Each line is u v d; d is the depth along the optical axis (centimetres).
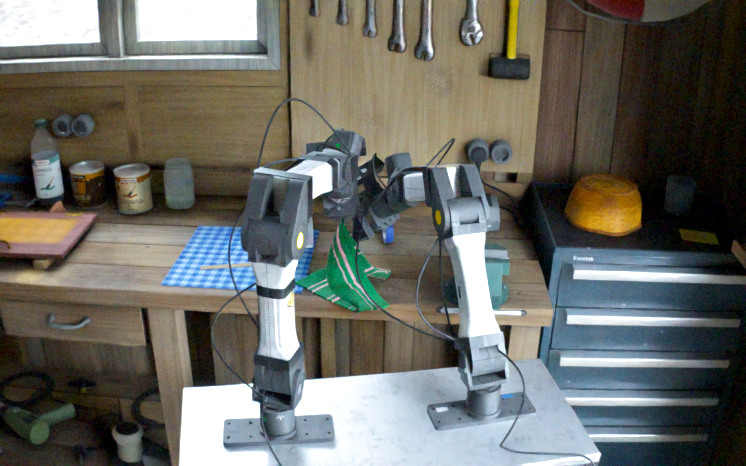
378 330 248.6
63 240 185.2
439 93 209.1
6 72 213.5
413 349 252.3
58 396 237.9
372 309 163.8
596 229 189.2
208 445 131.6
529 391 148.5
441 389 149.0
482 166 217.2
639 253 178.8
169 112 216.7
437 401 145.4
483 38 201.9
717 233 191.2
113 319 178.7
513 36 197.6
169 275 177.0
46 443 216.3
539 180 224.3
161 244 193.0
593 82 211.2
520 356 176.0
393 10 200.1
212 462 127.5
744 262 166.9
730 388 194.0
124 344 181.7
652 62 207.5
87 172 208.4
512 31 197.1
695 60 206.2
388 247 193.9
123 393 241.8
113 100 215.9
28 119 219.5
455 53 204.1
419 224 207.4
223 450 130.6
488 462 129.3
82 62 211.5
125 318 178.4
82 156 223.7
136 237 196.4
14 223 194.2
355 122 213.8
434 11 199.7
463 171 142.9
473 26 199.3
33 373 247.8
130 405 236.1
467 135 213.6
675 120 214.0
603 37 205.6
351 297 165.5
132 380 248.7
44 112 218.3
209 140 219.7
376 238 198.7
